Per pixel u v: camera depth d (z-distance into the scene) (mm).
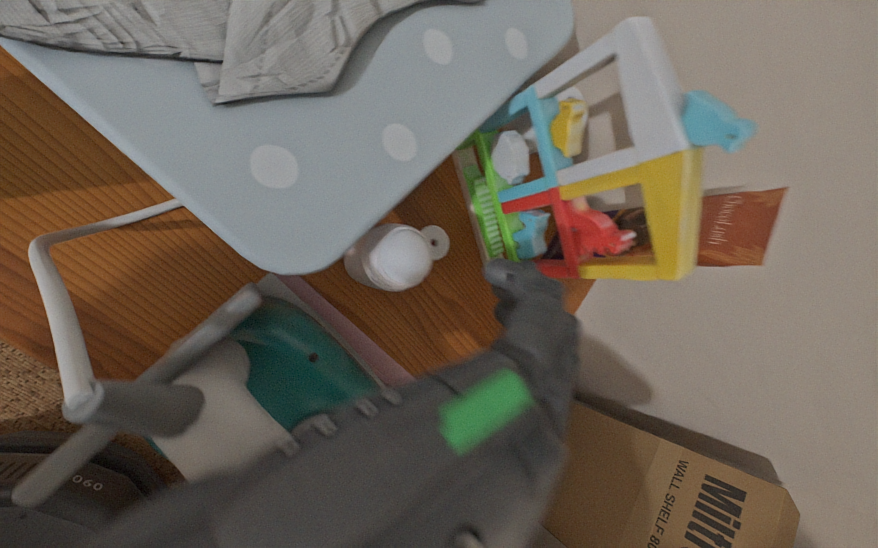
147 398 95
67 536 529
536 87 217
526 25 227
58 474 104
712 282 422
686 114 161
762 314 410
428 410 63
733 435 648
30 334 183
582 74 195
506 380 70
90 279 195
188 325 219
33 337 184
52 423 690
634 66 167
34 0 108
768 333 425
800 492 634
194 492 55
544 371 82
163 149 129
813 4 217
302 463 55
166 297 213
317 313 247
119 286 201
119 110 122
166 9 124
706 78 279
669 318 521
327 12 147
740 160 306
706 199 267
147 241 208
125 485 625
